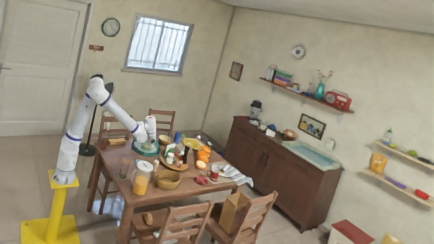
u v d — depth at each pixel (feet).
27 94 12.581
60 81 13.159
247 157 13.030
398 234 9.221
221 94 16.820
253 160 12.732
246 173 12.987
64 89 13.330
